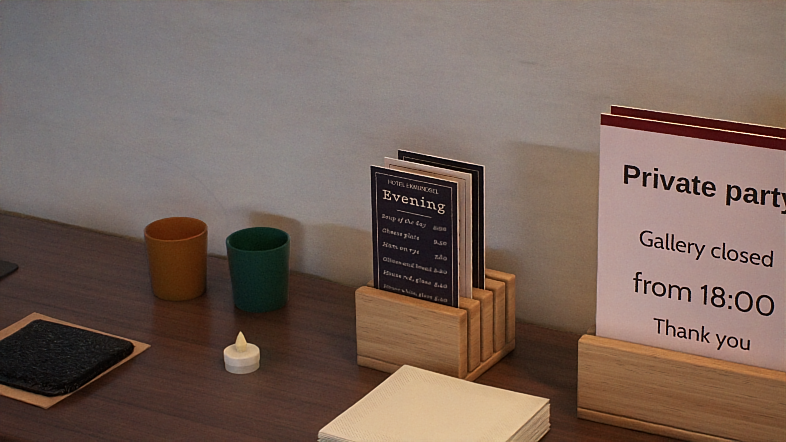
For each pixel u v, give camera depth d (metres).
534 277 2.046
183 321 2.077
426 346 1.910
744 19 1.827
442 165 1.912
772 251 1.712
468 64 1.995
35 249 2.276
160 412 1.881
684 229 1.745
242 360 1.950
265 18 2.103
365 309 1.937
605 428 1.831
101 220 2.328
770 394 1.743
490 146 2.017
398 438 1.749
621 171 1.754
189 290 2.154
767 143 1.678
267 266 2.224
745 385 1.752
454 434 1.755
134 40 2.206
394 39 2.030
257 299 2.127
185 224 2.264
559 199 1.997
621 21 1.891
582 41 1.920
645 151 1.736
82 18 2.233
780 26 1.811
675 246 1.756
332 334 2.039
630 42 1.894
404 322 1.915
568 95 1.949
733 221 1.720
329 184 2.138
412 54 2.025
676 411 1.796
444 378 1.864
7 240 2.304
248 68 2.139
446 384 1.852
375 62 2.052
